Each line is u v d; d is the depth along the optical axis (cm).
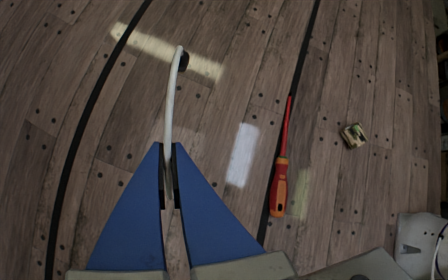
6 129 20.1
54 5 31.8
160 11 46.8
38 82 27.0
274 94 56.4
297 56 63.8
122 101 37.1
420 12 108.9
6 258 11.7
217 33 53.3
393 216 62.1
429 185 73.9
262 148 50.3
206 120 45.7
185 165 9.1
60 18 32.4
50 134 26.4
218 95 48.9
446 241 49.5
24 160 21.3
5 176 17.5
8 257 12.1
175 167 8.9
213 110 47.2
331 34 73.2
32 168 22.1
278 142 52.8
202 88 47.4
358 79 72.8
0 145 18.4
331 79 67.3
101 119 33.6
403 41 92.7
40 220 19.8
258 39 59.0
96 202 28.2
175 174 8.5
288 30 65.0
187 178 8.5
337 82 68.1
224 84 50.4
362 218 56.9
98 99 34.3
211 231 6.6
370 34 83.2
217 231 6.7
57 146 26.7
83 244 23.6
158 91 41.9
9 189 17.3
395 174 67.8
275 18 64.0
